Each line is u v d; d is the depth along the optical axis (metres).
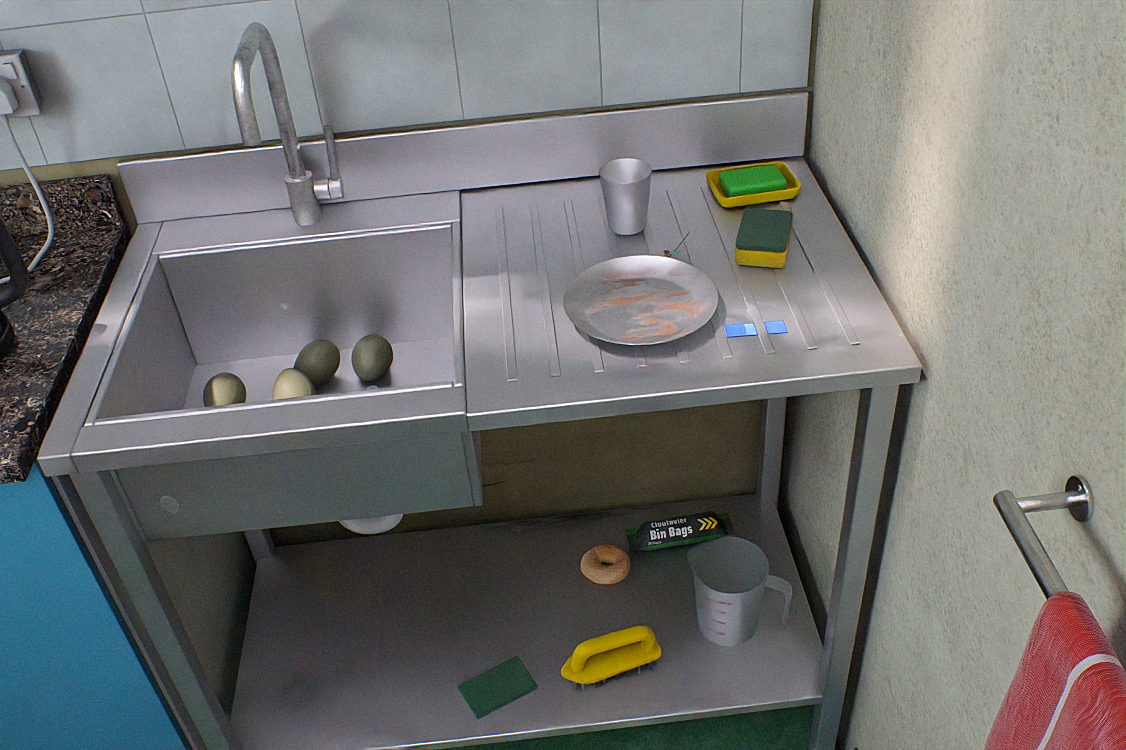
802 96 1.532
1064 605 0.787
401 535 1.968
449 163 1.547
